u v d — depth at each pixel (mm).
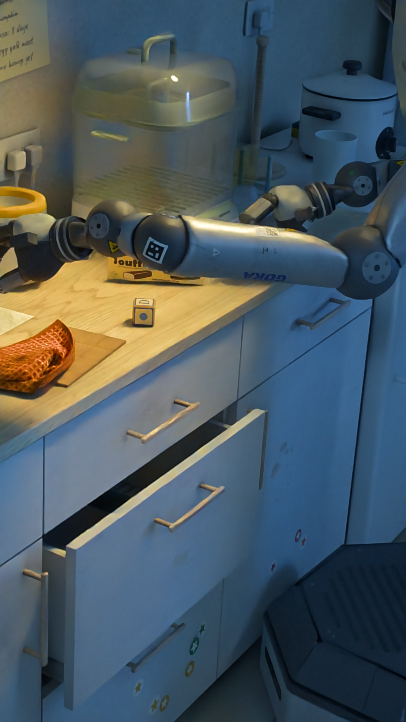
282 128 3262
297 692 2418
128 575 2046
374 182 2293
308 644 2443
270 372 2422
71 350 2007
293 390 2529
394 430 2945
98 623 2006
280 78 3186
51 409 1866
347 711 2369
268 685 2590
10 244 1839
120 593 2040
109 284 2289
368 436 2888
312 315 2513
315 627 2459
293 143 3132
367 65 3583
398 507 3109
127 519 1998
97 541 1939
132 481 2478
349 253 1827
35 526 1893
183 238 1753
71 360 1960
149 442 2110
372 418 2868
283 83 3206
